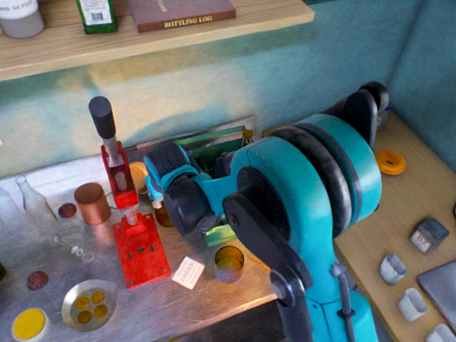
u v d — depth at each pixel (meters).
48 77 0.987
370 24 1.273
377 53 1.389
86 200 1.061
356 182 0.283
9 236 1.100
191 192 0.588
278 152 0.279
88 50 0.734
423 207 1.244
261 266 1.061
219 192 0.536
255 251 0.289
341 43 1.286
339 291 0.316
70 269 1.040
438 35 1.264
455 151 1.322
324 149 0.281
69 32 0.773
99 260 1.060
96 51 0.732
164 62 1.083
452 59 1.239
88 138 1.178
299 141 0.289
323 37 1.237
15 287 1.004
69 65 0.729
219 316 0.982
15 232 1.109
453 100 1.276
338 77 1.405
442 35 1.250
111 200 1.191
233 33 0.813
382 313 1.016
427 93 1.369
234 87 1.250
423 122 1.421
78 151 1.201
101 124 0.531
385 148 1.412
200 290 1.012
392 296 1.047
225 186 0.507
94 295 0.985
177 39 0.774
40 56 0.717
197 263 1.060
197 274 1.039
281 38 1.176
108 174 0.791
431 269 1.102
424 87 1.374
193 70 1.140
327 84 1.410
